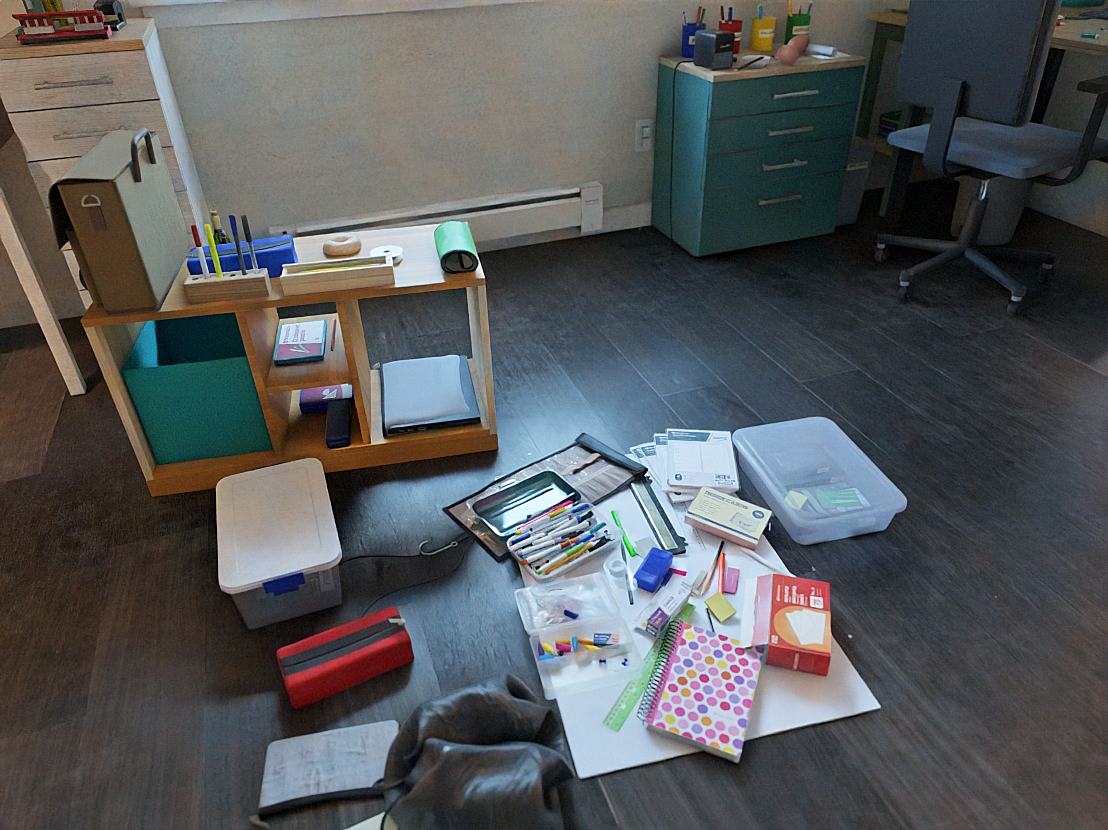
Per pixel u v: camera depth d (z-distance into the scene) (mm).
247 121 2459
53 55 1847
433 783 1054
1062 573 1514
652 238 3007
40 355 2368
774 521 1659
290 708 1313
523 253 2922
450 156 2727
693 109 2628
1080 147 2104
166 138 2013
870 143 2940
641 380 2147
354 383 1733
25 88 1862
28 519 1738
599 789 1180
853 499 1684
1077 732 1236
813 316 2431
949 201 3243
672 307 2512
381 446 1833
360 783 1186
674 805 1156
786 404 2028
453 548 1620
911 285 2463
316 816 1159
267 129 2490
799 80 2581
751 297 2555
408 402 1914
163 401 1698
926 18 2140
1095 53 2056
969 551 1570
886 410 1992
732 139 2612
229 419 1752
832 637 1395
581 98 2775
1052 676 1322
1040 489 1720
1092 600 1456
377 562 1592
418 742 1107
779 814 1140
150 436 1738
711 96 2508
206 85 2372
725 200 2727
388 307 2574
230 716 1304
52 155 1950
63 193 1403
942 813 1135
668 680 1299
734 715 1248
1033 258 2519
